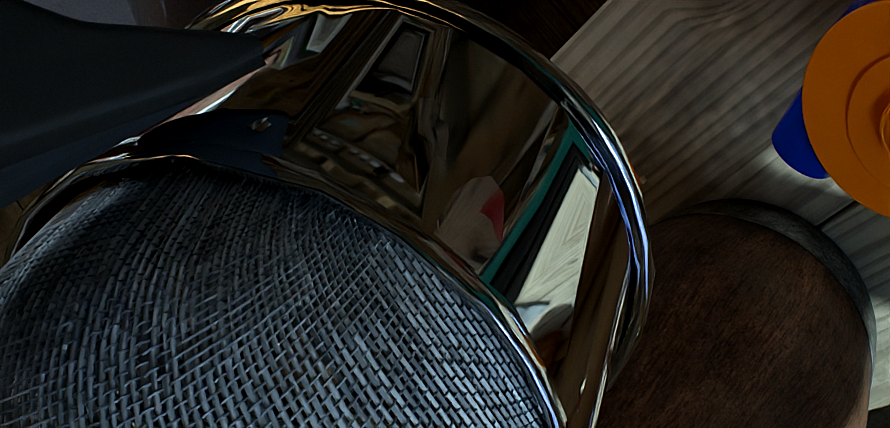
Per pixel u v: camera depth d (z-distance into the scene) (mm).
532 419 88
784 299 323
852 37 236
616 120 412
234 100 89
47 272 77
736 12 357
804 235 363
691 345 305
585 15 1436
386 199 82
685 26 372
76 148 58
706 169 396
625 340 120
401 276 81
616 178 108
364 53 97
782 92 360
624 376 298
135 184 85
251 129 85
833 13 334
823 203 370
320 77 93
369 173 84
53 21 54
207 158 82
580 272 97
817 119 252
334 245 80
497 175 92
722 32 364
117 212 82
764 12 350
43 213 103
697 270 329
